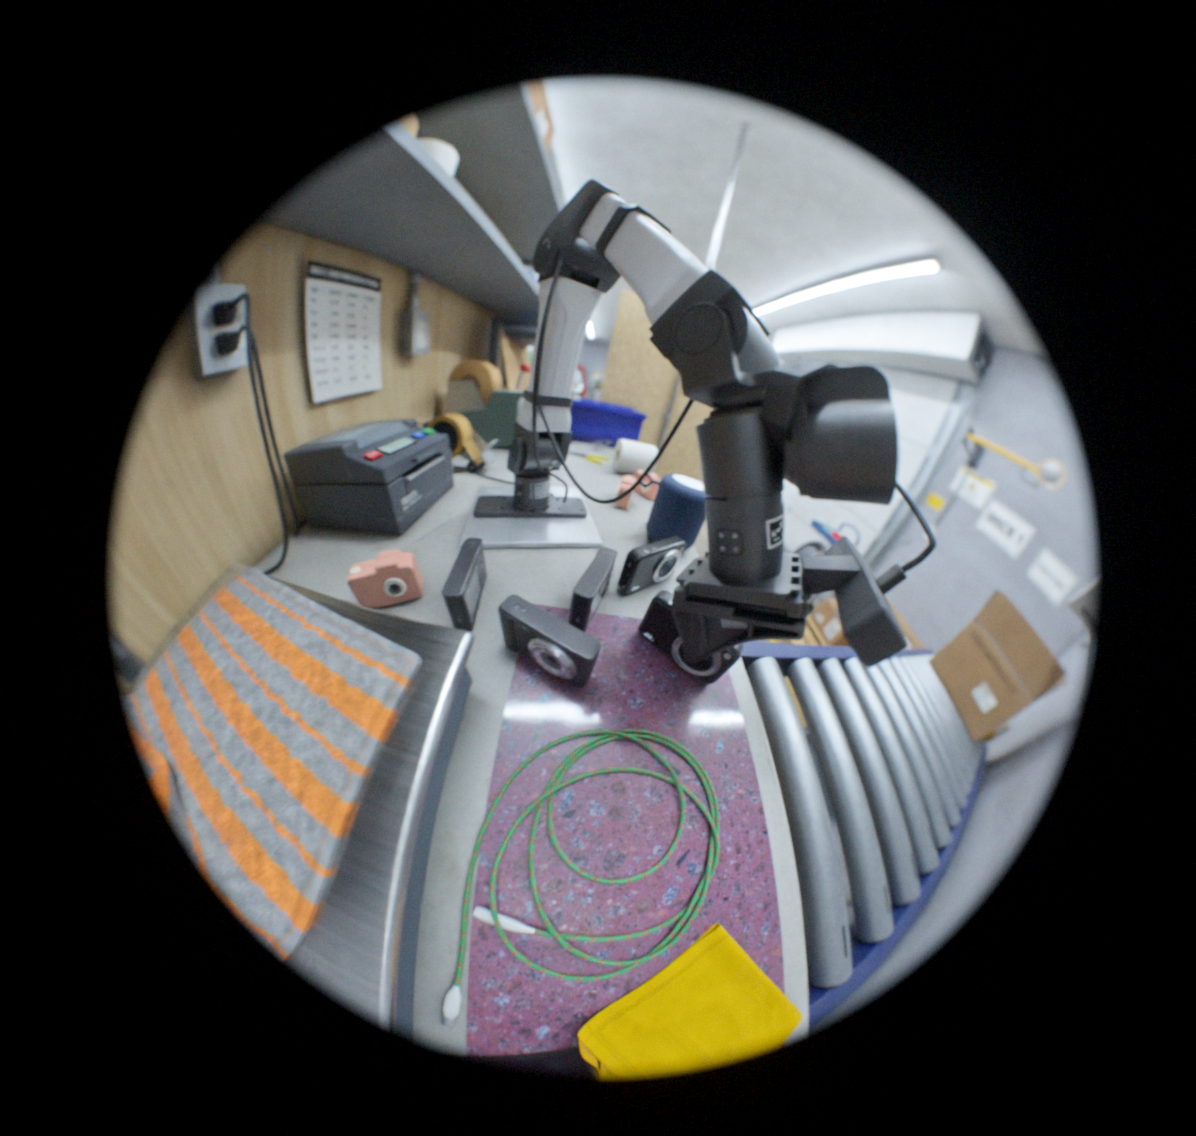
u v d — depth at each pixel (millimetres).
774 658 316
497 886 84
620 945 62
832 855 102
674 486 348
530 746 167
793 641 1404
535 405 201
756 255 986
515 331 671
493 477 530
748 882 94
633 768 165
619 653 252
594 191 68
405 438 310
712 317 85
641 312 848
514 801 133
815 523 1559
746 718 215
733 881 97
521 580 303
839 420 73
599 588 244
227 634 65
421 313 339
